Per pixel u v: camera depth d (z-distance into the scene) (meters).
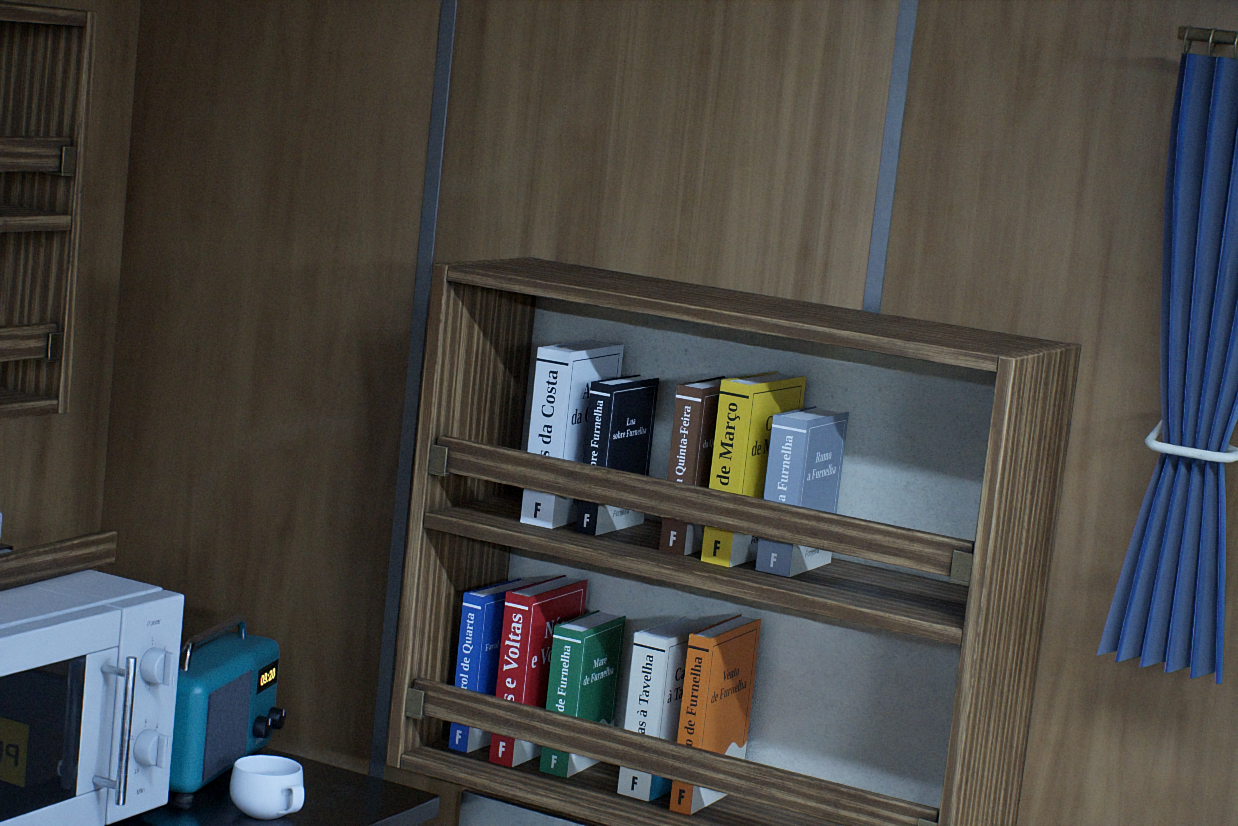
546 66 3.032
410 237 3.145
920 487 2.843
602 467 2.810
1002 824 2.781
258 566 3.300
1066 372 2.712
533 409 2.890
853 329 2.656
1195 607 2.584
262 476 3.285
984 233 2.789
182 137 3.299
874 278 2.853
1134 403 2.725
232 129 3.260
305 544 3.262
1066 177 2.739
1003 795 2.766
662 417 2.990
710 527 2.797
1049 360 2.653
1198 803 2.730
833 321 2.712
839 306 2.879
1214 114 2.526
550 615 2.969
